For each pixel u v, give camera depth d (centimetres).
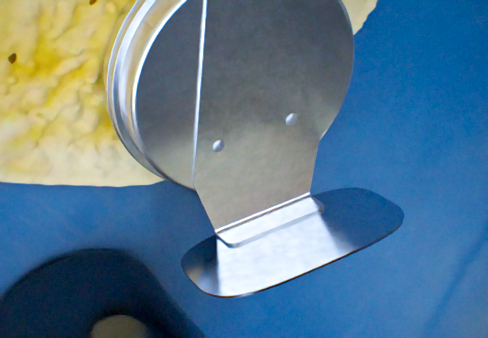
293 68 23.4
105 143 23.8
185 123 22.7
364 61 27.3
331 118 25.0
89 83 22.6
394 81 28.4
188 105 22.5
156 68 21.5
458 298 37.4
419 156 31.1
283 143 24.5
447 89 29.9
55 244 25.3
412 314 36.4
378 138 29.5
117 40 21.8
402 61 28.1
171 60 21.6
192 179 23.7
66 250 25.6
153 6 21.4
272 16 22.2
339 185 29.9
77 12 21.5
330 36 23.5
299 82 23.7
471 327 39.3
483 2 28.4
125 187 25.4
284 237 24.1
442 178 32.4
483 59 29.9
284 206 25.6
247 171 24.4
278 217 25.0
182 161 23.3
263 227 24.7
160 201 26.4
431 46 28.4
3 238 24.3
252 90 23.1
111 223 25.9
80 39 21.9
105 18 21.8
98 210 25.4
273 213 25.3
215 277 22.9
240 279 22.6
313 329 33.6
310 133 24.8
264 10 22.0
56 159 23.3
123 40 21.6
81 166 23.8
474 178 33.3
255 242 24.1
